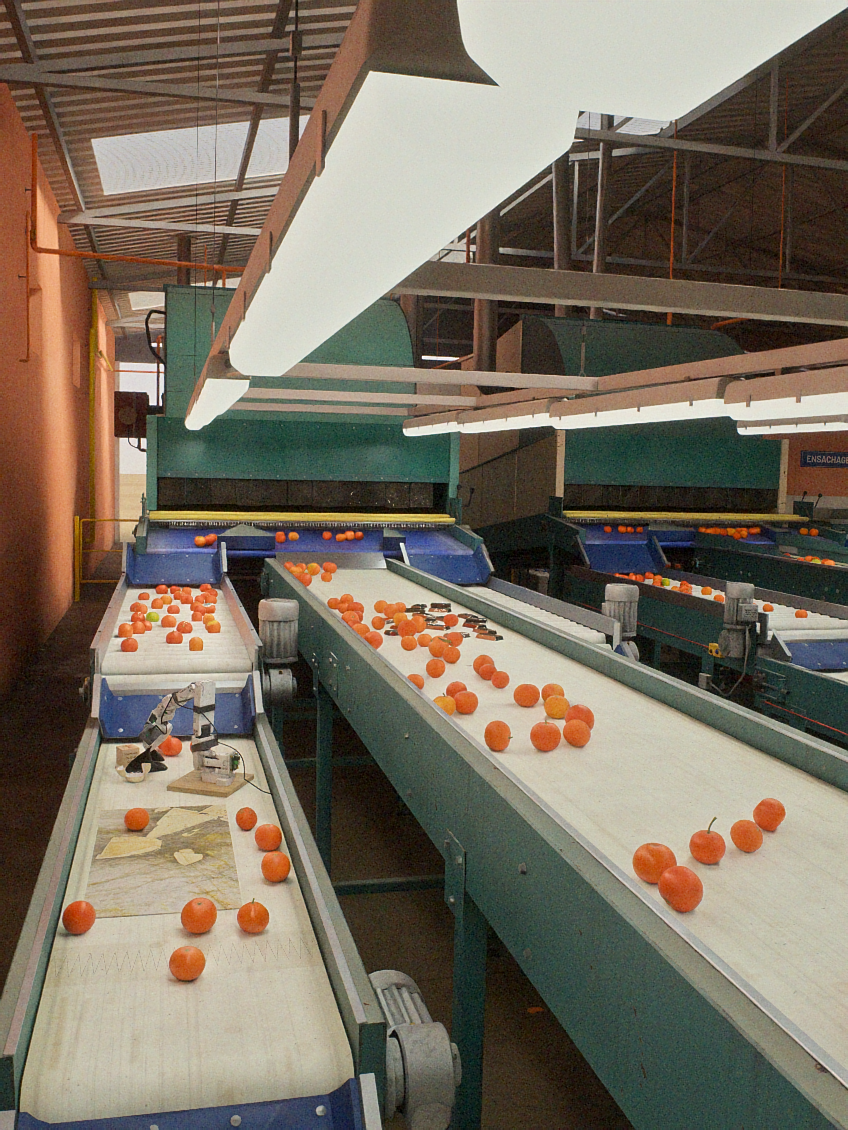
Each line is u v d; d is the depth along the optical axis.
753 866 1.437
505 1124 2.800
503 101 0.435
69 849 2.106
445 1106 1.463
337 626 3.210
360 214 0.540
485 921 1.822
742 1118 0.901
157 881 2.044
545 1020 3.357
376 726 2.531
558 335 7.955
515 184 0.464
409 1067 1.451
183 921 1.807
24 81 6.900
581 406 3.410
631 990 1.127
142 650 3.526
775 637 4.657
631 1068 1.125
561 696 2.299
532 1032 3.281
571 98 0.303
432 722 2.018
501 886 1.576
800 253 18.019
